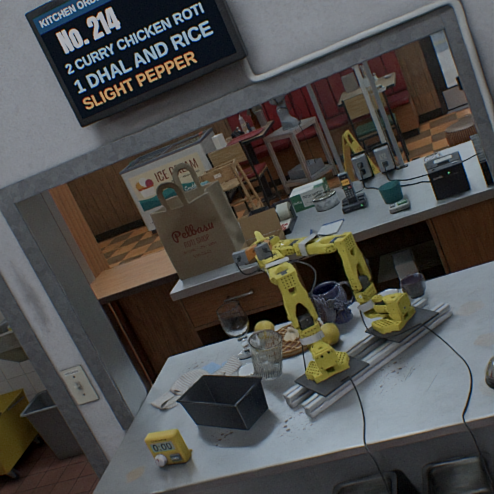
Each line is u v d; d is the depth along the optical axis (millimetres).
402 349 1737
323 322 2024
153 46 1539
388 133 3660
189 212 3324
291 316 1726
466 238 3052
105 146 1708
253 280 3315
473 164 3271
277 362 1848
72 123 1709
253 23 1543
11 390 4761
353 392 1665
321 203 3542
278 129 7805
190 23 1505
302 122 7585
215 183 3448
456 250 3081
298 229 3464
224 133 8872
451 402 1478
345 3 1493
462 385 1516
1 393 4787
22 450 4501
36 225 1872
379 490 1899
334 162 8277
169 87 1567
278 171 7800
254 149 8636
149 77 1566
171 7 1500
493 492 1674
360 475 1948
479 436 1832
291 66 1541
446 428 1421
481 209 2992
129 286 3973
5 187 1801
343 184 3366
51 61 1594
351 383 1678
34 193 1793
